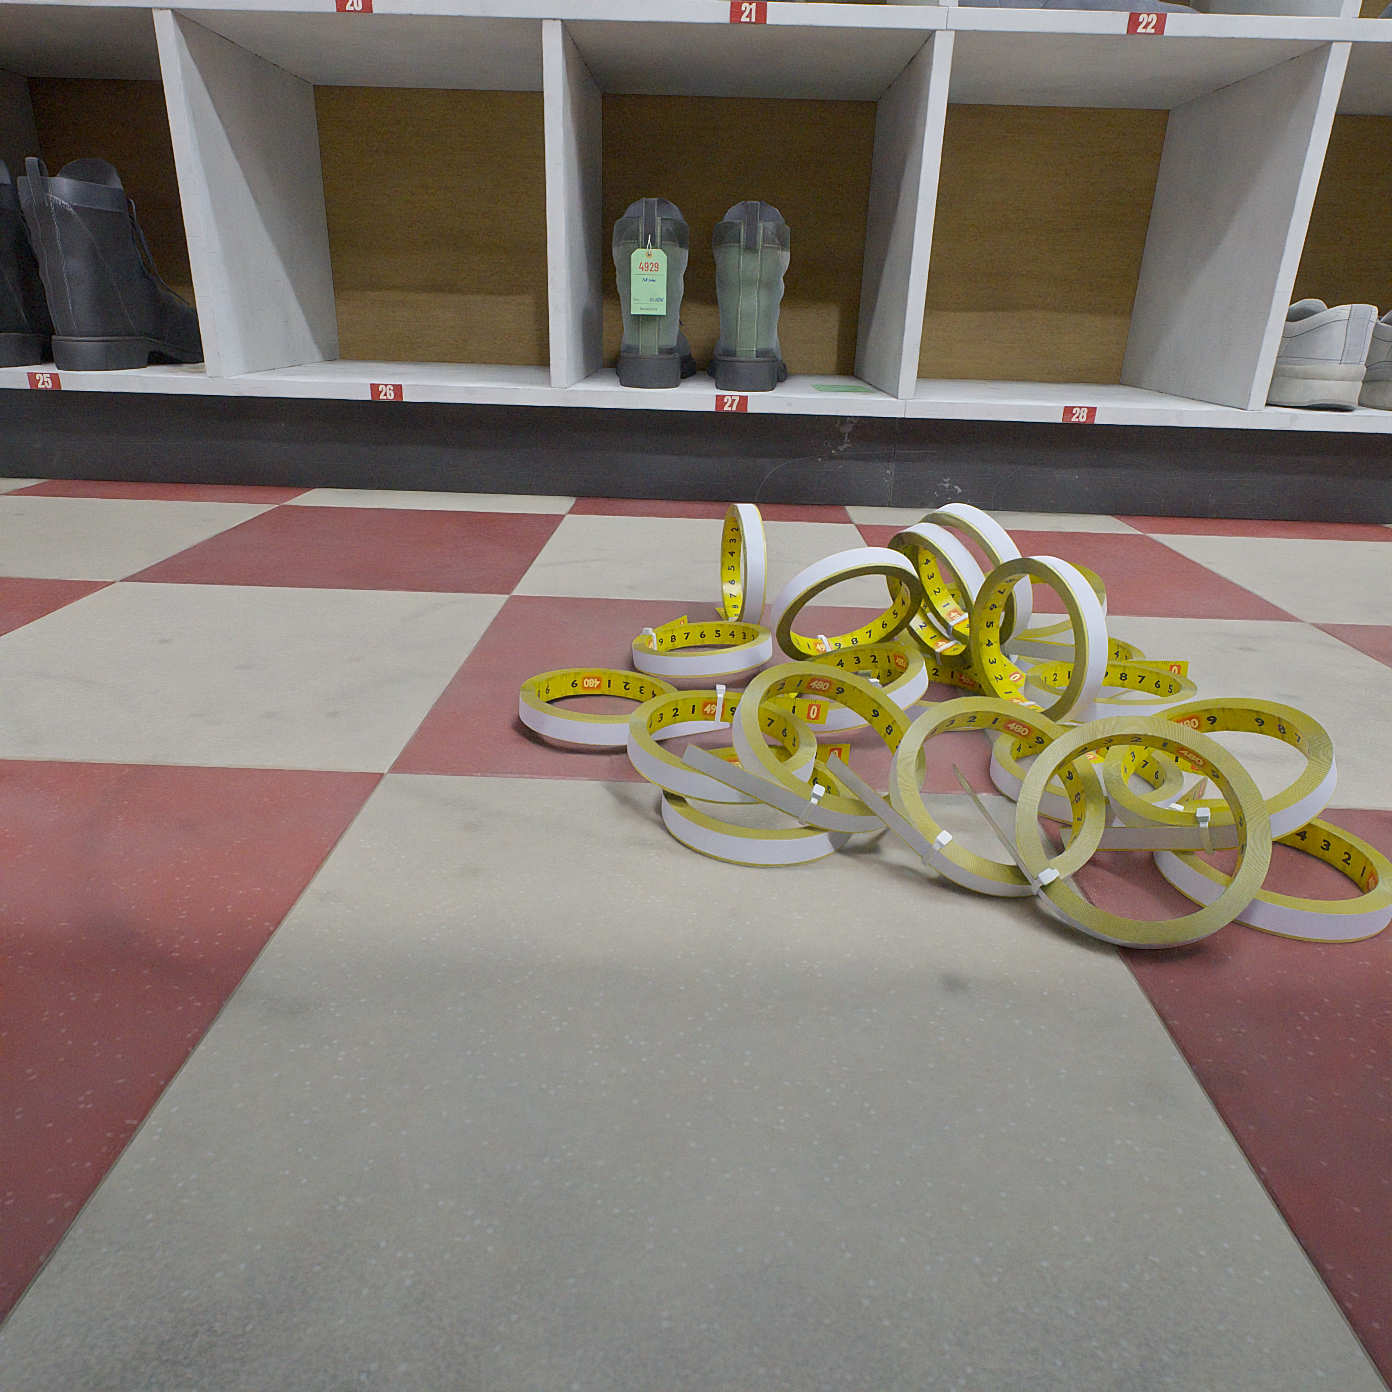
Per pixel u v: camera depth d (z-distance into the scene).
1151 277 1.252
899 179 1.054
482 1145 0.261
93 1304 0.217
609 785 0.456
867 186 1.258
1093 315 1.309
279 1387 0.202
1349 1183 0.258
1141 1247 0.238
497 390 1.027
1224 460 1.073
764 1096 0.280
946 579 0.817
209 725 0.504
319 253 1.268
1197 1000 0.325
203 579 0.753
